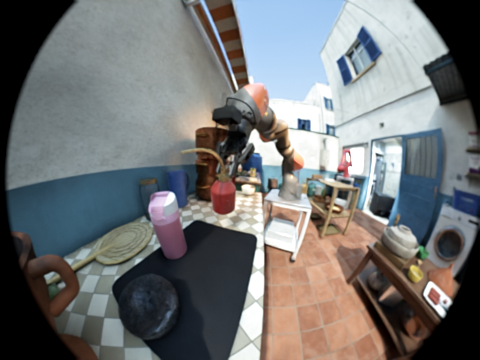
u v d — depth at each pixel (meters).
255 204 0.559
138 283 0.060
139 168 0.287
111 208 0.160
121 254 0.101
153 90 0.255
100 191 0.122
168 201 0.167
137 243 0.158
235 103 0.283
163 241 0.152
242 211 0.469
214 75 0.730
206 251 0.216
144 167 0.312
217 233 0.295
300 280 0.580
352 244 0.772
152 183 0.285
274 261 0.847
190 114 0.568
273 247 1.054
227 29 0.336
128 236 0.163
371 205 1.421
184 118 0.521
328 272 0.562
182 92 0.437
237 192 0.779
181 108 0.472
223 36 0.406
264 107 0.288
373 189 2.093
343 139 2.397
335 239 0.981
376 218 1.060
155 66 0.200
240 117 0.219
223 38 0.428
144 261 0.126
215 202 0.253
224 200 0.248
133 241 0.157
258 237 0.290
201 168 0.524
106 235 0.112
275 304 0.414
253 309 0.091
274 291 0.525
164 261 0.151
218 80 0.836
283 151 0.729
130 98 0.170
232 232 0.307
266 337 0.182
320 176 1.520
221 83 0.923
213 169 0.528
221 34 0.381
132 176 0.255
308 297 0.403
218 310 0.084
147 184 0.267
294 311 0.327
